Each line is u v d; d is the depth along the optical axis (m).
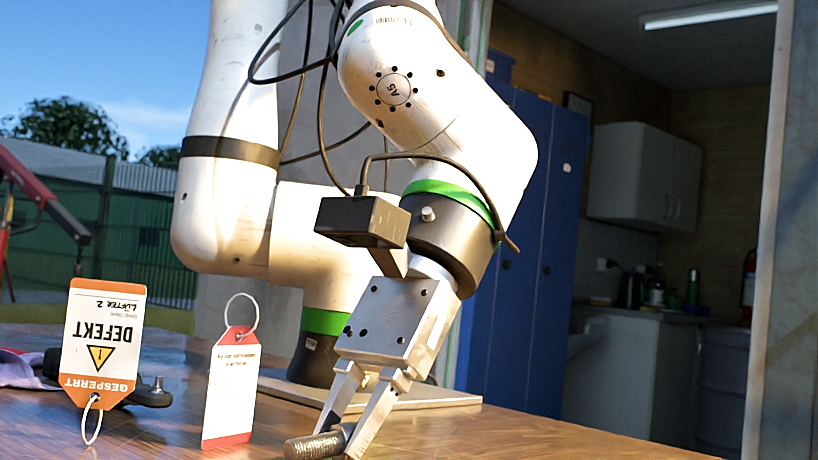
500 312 3.429
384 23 0.714
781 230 2.175
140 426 0.723
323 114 3.190
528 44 4.367
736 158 5.221
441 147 0.752
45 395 0.819
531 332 3.599
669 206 4.926
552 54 4.534
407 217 0.679
